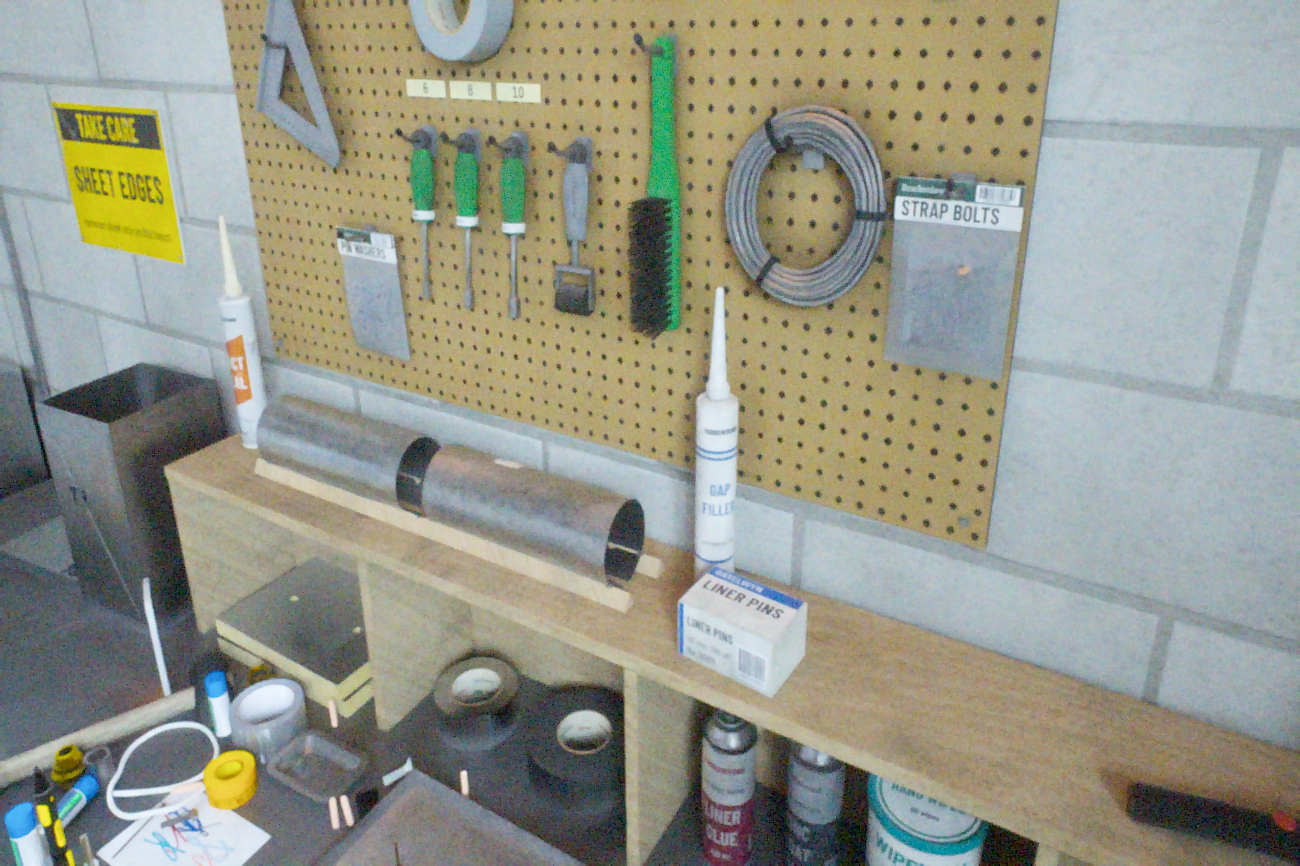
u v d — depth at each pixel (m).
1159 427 0.845
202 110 1.483
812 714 0.895
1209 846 0.749
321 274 1.414
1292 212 0.746
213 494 1.359
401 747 1.271
